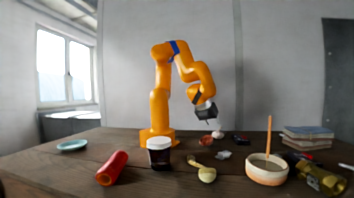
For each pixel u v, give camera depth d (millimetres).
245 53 780
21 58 1090
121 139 657
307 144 440
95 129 860
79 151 497
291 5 694
